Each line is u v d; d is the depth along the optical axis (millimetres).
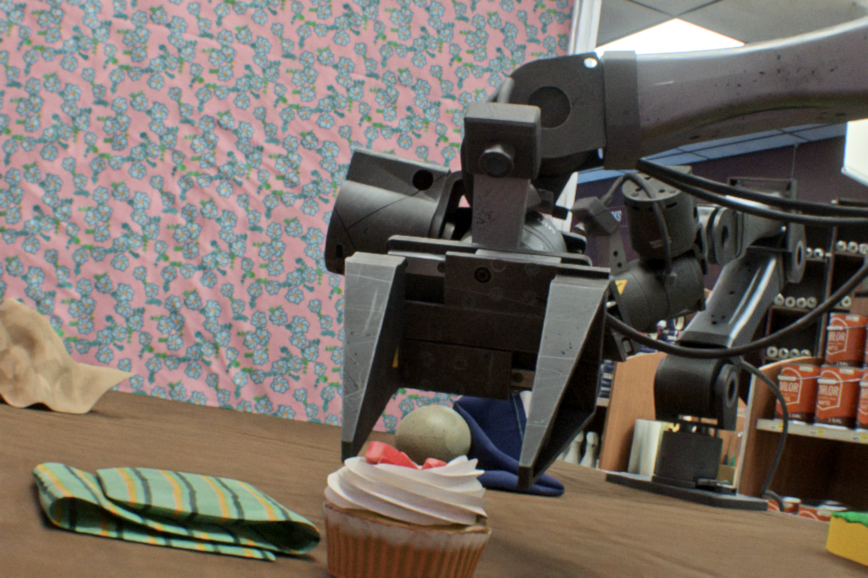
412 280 557
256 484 668
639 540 688
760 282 1218
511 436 982
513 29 1586
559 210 650
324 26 1468
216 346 1403
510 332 542
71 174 1326
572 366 483
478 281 534
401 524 400
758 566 626
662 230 968
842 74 593
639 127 601
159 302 1372
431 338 552
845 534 726
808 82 595
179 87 1386
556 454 487
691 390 1097
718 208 1210
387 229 610
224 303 1409
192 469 682
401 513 402
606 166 649
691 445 1106
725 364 1126
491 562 517
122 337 1347
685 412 1115
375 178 622
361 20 1483
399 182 620
